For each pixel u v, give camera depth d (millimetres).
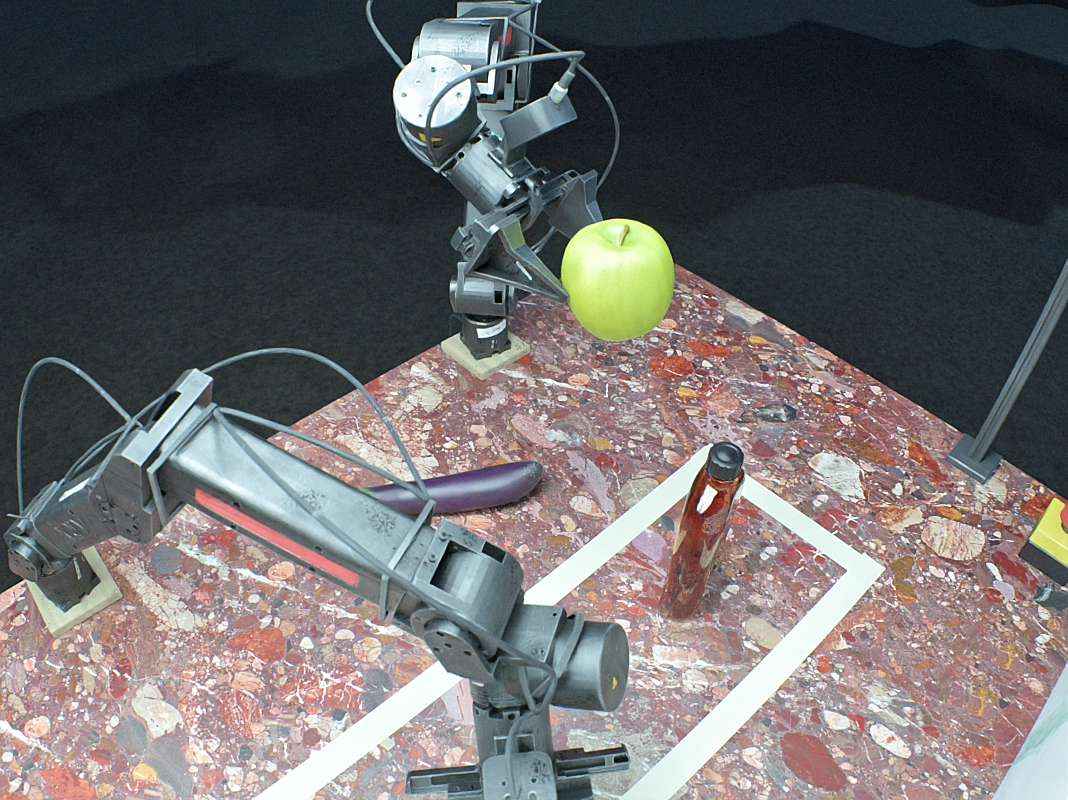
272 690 735
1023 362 852
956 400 2422
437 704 734
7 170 3468
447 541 519
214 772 670
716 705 739
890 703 736
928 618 808
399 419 1008
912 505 923
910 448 992
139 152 3548
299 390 2374
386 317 2639
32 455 2143
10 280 2783
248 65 4359
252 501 491
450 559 524
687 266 2905
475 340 1057
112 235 3005
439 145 636
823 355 1123
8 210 3178
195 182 3315
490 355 1074
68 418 2258
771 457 976
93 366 2431
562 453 973
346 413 1013
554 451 975
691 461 968
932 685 749
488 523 893
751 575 849
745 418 1025
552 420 1014
